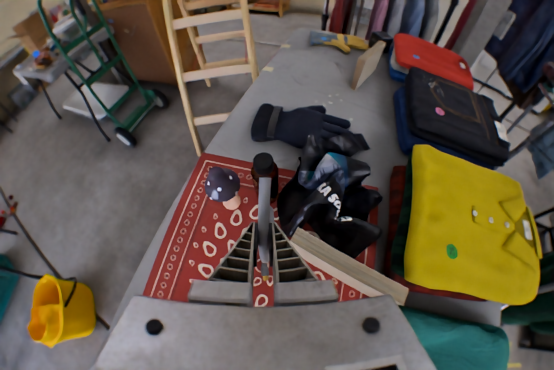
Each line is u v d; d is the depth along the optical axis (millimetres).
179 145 1404
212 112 1567
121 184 1240
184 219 381
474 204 267
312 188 348
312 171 383
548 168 493
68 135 1514
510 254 219
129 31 1261
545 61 498
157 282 316
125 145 1419
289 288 84
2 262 777
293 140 446
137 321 55
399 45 582
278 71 625
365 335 56
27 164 1345
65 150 1417
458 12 1447
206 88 1733
